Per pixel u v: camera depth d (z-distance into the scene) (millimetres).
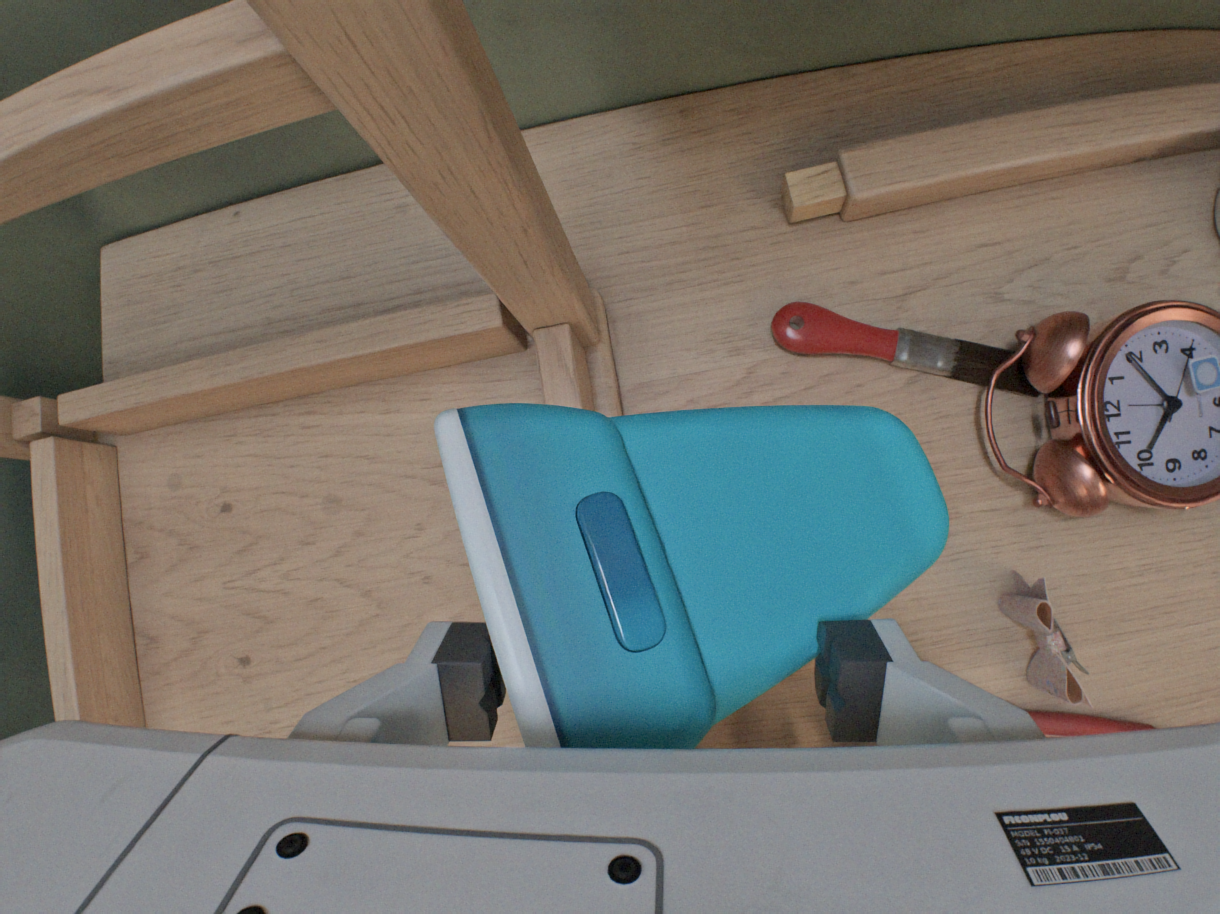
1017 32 420
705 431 146
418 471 416
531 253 269
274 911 65
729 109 439
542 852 72
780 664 135
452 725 127
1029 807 74
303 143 429
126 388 383
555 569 122
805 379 418
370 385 424
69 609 379
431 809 78
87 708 376
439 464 415
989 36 423
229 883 68
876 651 122
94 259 507
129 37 306
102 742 88
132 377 383
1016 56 422
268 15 130
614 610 120
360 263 457
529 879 69
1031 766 80
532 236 255
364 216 460
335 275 458
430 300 449
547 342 358
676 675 121
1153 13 401
